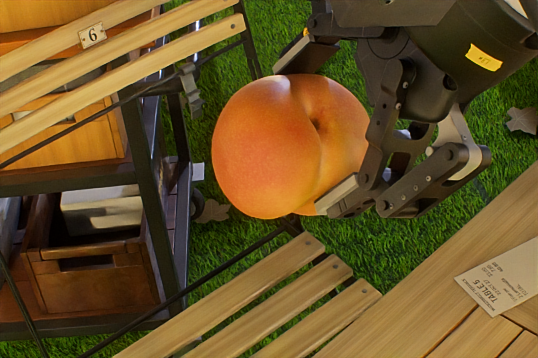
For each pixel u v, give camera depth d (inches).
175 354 63.03
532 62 95.64
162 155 71.14
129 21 46.96
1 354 70.08
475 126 87.87
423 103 16.78
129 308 62.79
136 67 42.05
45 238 64.49
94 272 60.70
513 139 85.47
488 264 31.66
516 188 34.79
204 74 99.75
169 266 58.59
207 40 43.89
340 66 98.41
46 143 39.93
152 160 54.64
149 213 55.79
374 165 17.71
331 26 18.56
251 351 68.25
